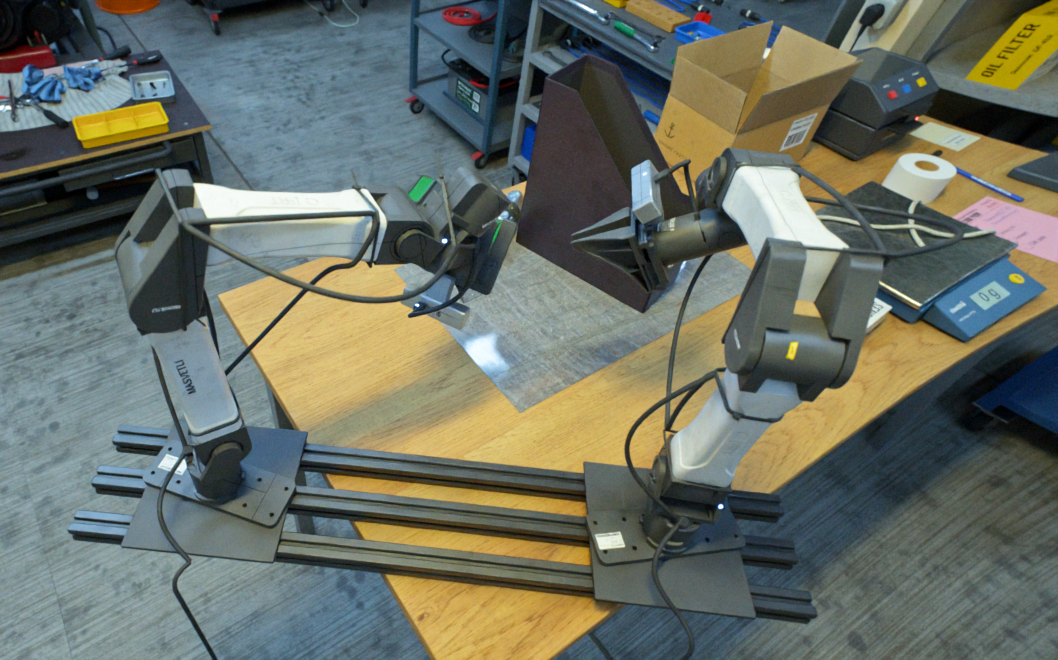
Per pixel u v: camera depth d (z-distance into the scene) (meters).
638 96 2.347
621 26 2.163
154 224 0.614
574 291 1.253
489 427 1.033
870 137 1.551
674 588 0.836
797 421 1.068
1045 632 1.798
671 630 1.716
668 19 2.188
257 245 0.630
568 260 1.272
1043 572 1.900
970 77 1.836
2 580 1.736
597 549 0.856
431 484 0.958
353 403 1.053
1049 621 1.817
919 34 1.847
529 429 1.034
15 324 2.333
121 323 2.358
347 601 1.730
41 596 1.710
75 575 1.748
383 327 1.169
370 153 3.170
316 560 0.865
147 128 2.345
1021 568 1.900
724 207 0.744
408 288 0.864
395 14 4.266
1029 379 1.983
